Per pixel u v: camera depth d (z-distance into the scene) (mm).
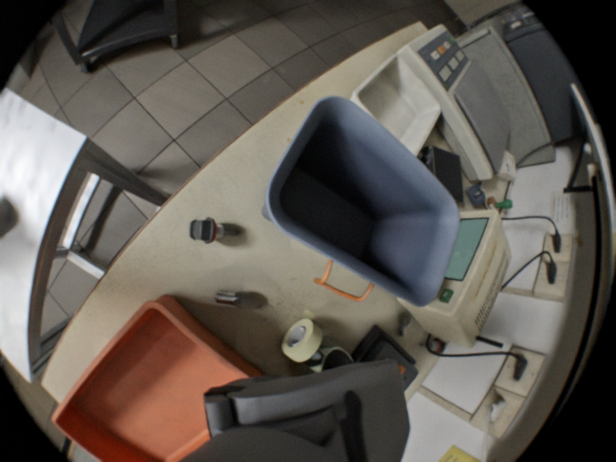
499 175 514
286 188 309
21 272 173
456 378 366
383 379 114
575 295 227
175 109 972
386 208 301
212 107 1032
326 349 281
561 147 431
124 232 898
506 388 243
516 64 348
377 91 368
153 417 237
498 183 528
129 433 219
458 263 312
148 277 253
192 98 998
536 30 195
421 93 362
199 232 245
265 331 301
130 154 905
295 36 1183
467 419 271
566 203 351
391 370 126
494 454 161
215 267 282
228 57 1052
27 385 539
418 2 1720
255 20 1099
